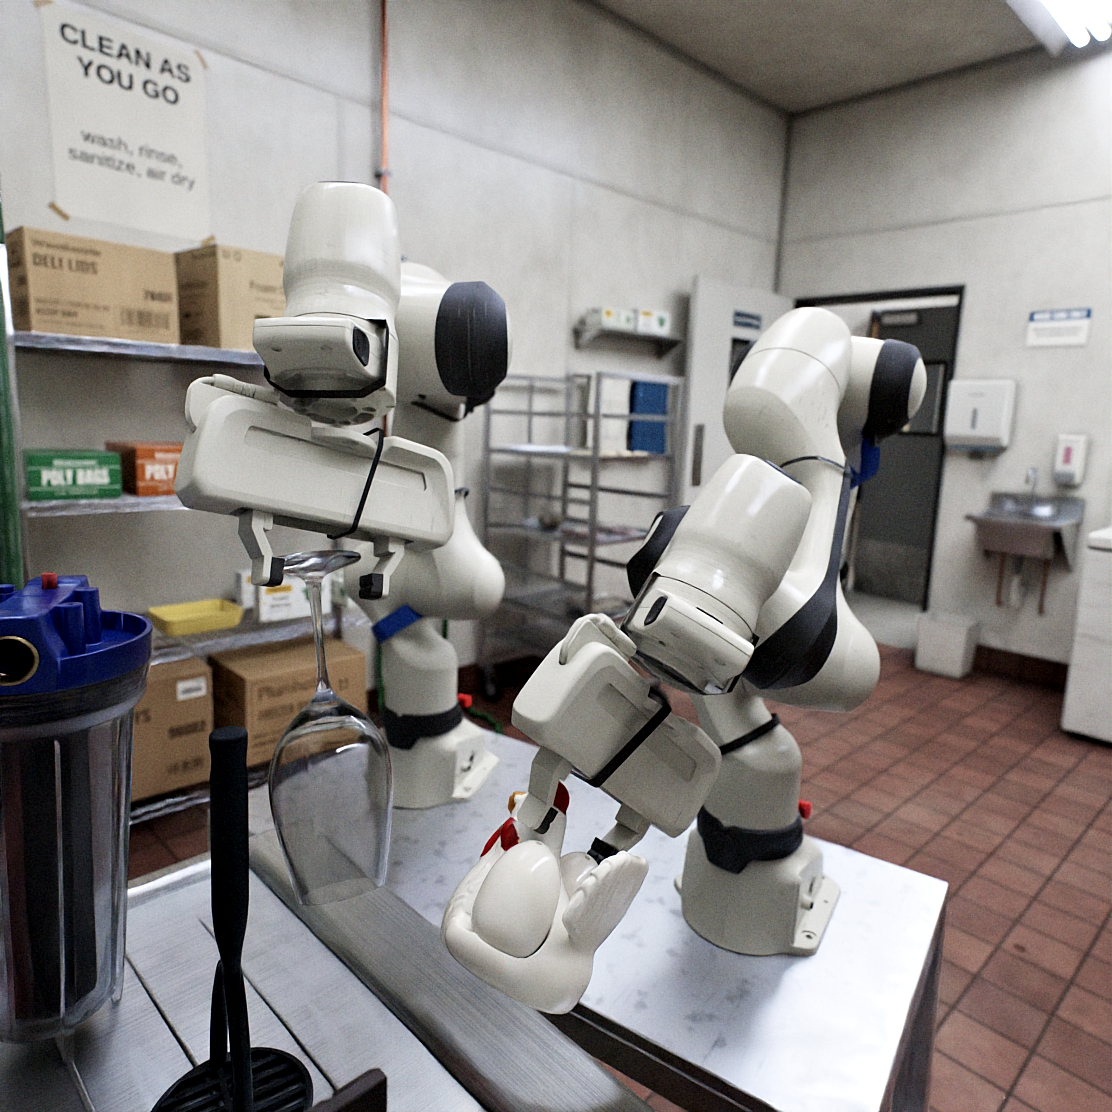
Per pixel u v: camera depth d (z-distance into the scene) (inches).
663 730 22.06
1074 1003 75.95
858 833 103.89
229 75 104.31
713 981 33.72
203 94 102.40
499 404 143.16
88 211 95.33
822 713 145.41
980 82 166.07
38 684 19.57
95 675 20.33
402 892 38.90
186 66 100.69
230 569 112.75
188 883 29.93
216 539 110.80
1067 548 155.85
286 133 110.27
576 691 19.29
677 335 176.48
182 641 109.50
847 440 36.82
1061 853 101.80
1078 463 155.02
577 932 18.59
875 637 198.25
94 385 98.05
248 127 106.70
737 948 35.52
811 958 35.42
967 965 80.06
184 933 27.36
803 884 36.73
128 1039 22.99
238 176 106.58
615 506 169.51
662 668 22.05
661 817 22.72
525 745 56.15
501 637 141.93
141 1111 20.80
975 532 159.73
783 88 179.87
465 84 129.34
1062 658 163.32
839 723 140.99
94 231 96.03
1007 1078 67.00
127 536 102.86
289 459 21.23
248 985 25.06
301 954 26.46
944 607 178.65
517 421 146.73
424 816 46.04
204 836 97.50
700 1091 29.61
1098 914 89.72
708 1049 30.21
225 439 20.09
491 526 140.31
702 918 36.60
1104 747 136.18
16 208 90.69
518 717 19.46
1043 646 165.52
